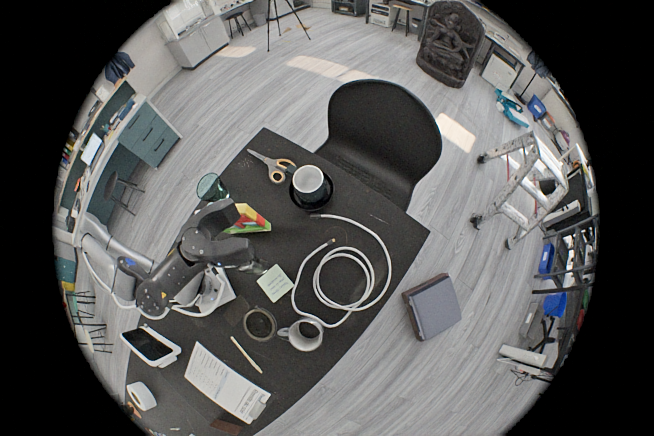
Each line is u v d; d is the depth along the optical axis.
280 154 0.665
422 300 1.069
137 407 0.402
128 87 0.916
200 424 0.433
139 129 1.105
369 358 1.148
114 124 0.969
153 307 0.255
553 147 1.441
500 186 1.353
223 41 2.010
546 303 0.999
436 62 1.517
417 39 1.917
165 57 1.698
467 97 1.611
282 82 1.732
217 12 1.386
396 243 0.577
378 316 1.213
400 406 1.023
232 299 0.563
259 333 0.539
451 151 1.446
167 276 0.278
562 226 1.031
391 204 0.604
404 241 0.577
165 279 0.276
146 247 1.421
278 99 1.666
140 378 0.476
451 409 0.945
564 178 0.561
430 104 1.577
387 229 0.588
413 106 0.605
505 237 1.252
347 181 0.628
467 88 1.653
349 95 0.703
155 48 1.344
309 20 2.231
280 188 0.636
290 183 0.613
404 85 1.648
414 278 1.251
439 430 0.885
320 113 1.587
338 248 0.577
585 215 0.611
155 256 1.394
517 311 1.091
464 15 0.705
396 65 1.743
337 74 1.717
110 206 1.515
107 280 1.373
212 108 1.732
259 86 1.746
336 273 0.569
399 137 0.746
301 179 0.608
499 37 0.947
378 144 0.838
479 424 0.798
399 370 1.108
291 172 0.554
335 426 1.011
